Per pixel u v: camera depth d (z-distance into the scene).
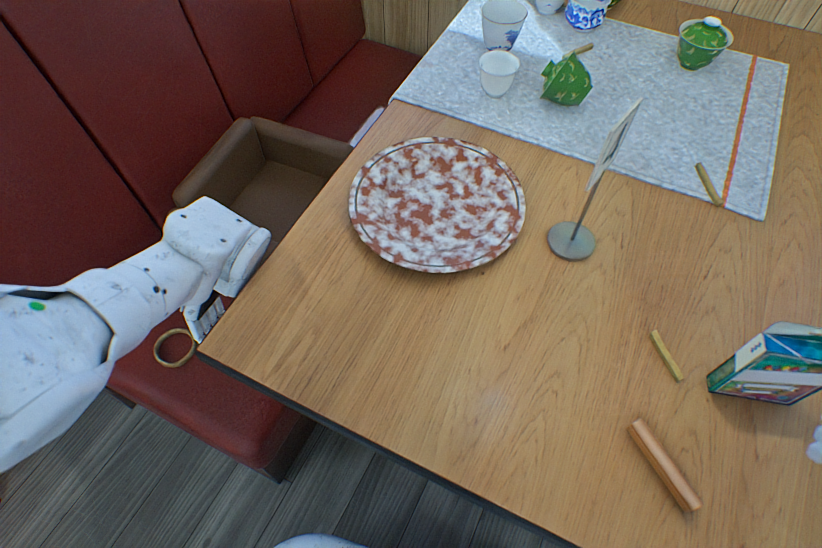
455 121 0.878
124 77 0.872
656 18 1.051
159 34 0.905
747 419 0.600
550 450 0.580
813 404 0.610
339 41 1.386
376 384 0.622
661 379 0.626
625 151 0.835
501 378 0.627
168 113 0.973
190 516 1.224
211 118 1.072
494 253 0.699
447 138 0.820
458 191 0.785
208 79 1.032
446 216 0.758
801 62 0.971
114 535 1.201
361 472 1.282
